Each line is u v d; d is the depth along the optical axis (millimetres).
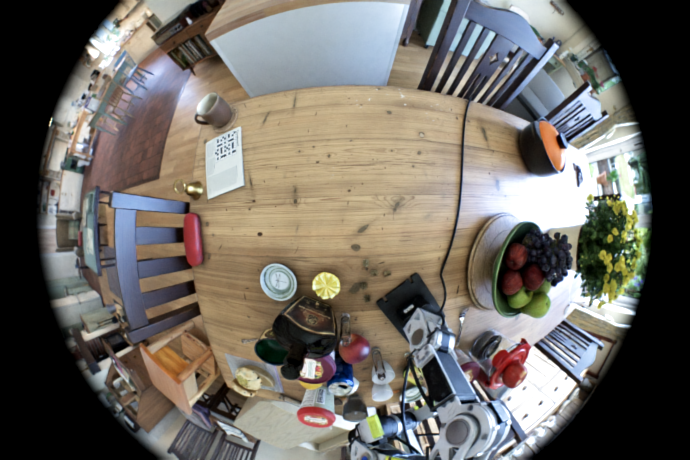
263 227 407
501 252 291
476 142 417
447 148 416
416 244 402
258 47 437
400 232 404
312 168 414
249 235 406
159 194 1194
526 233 310
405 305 376
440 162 414
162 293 316
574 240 252
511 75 304
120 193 198
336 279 362
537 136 303
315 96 427
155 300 284
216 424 562
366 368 382
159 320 274
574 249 245
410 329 299
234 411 869
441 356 204
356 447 134
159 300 299
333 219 407
